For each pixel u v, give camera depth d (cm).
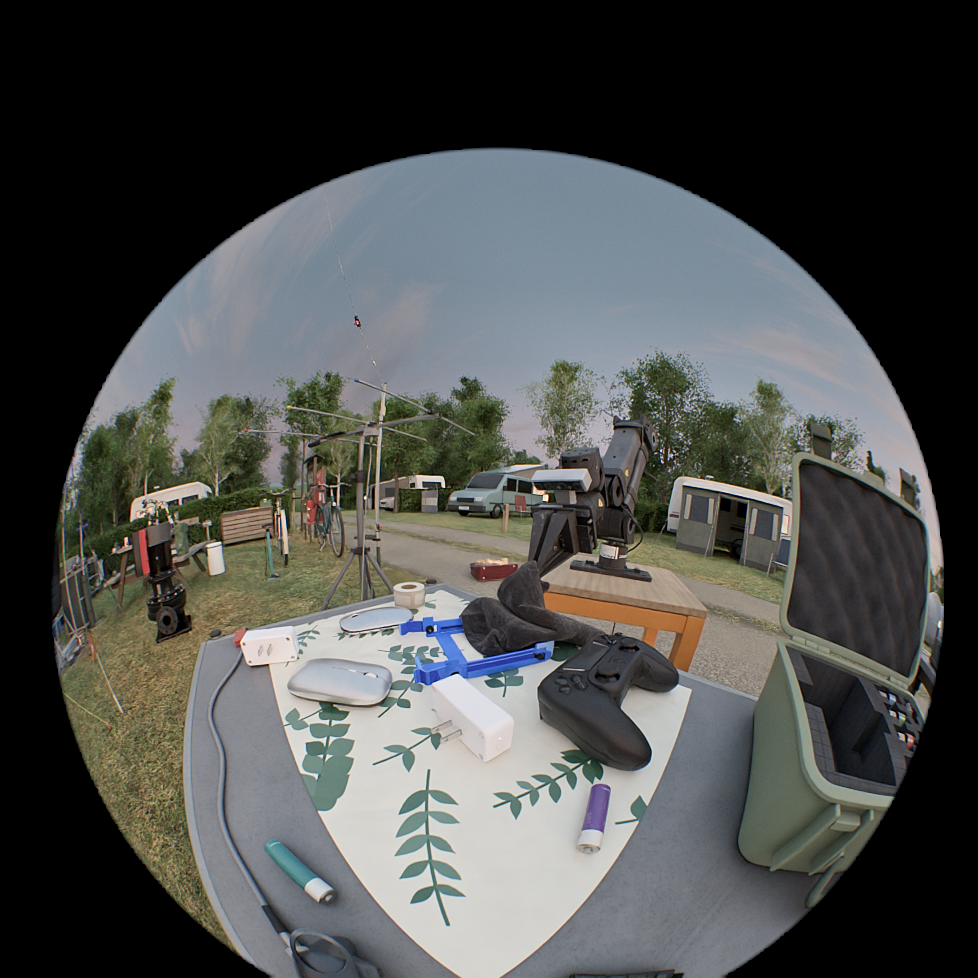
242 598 186.6
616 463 49.3
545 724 22.2
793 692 10.8
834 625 14.4
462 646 34.5
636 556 476.6
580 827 12.7
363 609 43.1
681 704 23.6
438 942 5.1
